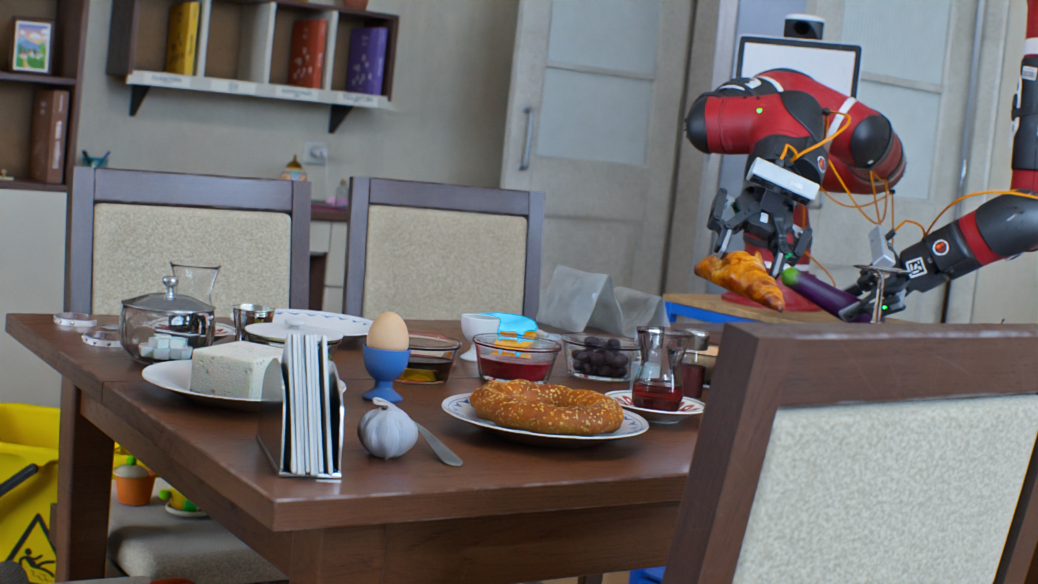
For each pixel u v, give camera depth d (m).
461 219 2.703
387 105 4.667
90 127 4.352
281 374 1.101
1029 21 2.126
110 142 4.396
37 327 1.631
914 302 3.875
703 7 4.965
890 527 0.991
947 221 3.893
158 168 4.499
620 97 4.825
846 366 0.908
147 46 4.412
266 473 1.079
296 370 1.108
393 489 1.073
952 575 1.059
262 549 1.207
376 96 4.639
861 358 0.914
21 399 4.006
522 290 2.748
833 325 0.912
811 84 2.315
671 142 4.928
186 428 1.200
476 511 1.109
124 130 4.416
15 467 2.346
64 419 1.703
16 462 2.345
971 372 0.993
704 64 5.005
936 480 1.007
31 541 2.363
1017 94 2.150
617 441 1.335
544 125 4.702
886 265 2.046
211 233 2.115
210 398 1.259
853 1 3.575
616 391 1.505
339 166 4.864
